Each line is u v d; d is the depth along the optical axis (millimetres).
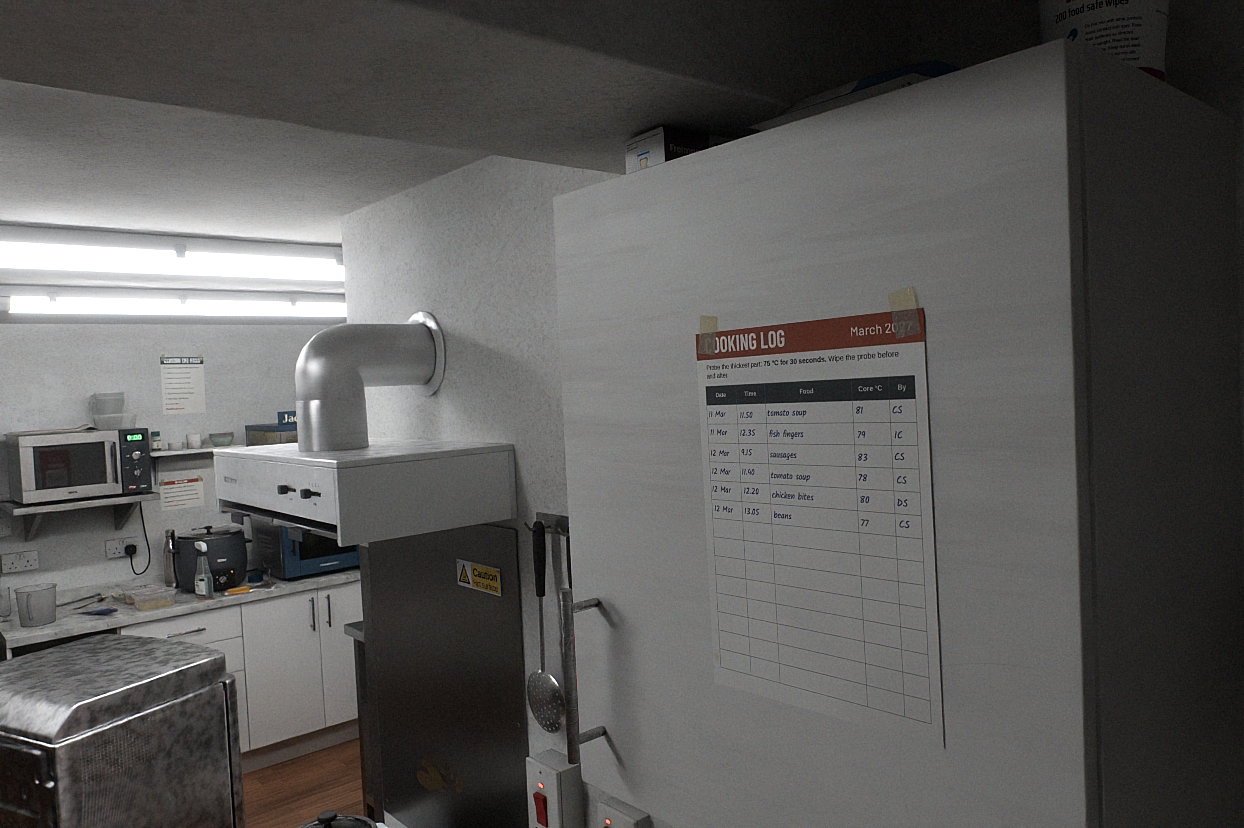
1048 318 528
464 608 1681
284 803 4017
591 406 859
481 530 1618
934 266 581
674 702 795
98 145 1362
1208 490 672
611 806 1348
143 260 2088
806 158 652
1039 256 529
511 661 1569
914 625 607
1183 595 634
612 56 659
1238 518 722
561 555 1447
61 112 1201
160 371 4577
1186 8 739
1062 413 525
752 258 696
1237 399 721
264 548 4656
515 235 1491
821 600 664
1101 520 538
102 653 3122
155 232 2086
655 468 795
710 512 746
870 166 612
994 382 555
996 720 567
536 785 1446
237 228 2084
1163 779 606
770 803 716
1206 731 667
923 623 601
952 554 583
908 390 599
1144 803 583
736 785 743
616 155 941
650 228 781
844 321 634
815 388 657
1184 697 635
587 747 896
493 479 1503
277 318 4567
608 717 868
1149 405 591
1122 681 559
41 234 1952
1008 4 850
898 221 598
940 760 599
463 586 1679
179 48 599
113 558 4433
